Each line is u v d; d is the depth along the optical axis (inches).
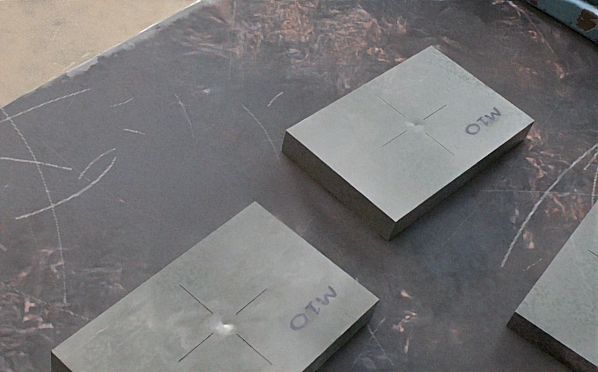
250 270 10.90
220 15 14.56
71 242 11.21
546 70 15.08
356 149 12.54
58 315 10.51
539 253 12.41
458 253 12.16
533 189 13.20
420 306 11.48
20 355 10.10
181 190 12.05
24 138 12.17
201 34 14.17
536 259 12.33
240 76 13.70
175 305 10.40
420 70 13.89
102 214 11.57
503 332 11.44
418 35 15.10
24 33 63.13
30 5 65.13
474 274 11.98
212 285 10.67
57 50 62.59
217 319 10.38
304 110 13.46
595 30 15.60
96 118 12.63
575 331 11.25
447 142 12.95
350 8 15.26
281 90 13.65
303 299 10.76
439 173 12.52
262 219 11.45
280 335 10.38
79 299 10.70
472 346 11.22
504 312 11.65
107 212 11.60
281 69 13.96
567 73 15.13
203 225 11.73
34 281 10.75
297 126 12.64
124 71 13.34
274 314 10.55
